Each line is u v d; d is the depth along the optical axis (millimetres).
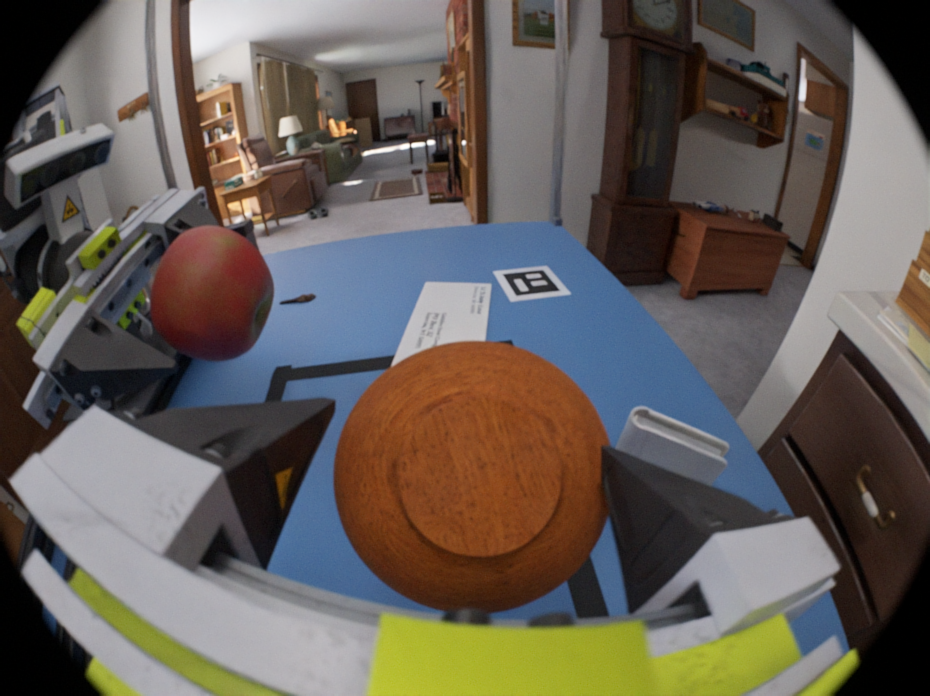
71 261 101
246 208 3876
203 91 2819
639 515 82
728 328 1636
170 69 958
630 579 75
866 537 171
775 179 1810
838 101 1283
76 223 115
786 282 2134
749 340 1548
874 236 342
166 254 117
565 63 536
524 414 102
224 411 75
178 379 385
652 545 72
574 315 480
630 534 84
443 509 92
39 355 76
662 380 375
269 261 683
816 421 296
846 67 953
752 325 1656
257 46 2894
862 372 226
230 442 64
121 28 600
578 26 1218
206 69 2686
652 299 1862
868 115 237
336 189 4260
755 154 1688
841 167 1645
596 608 197
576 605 201
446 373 118
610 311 487
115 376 108
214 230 132
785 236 1607
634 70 1201
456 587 94
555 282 553
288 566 223
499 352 130
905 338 168
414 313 489
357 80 8052
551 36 1252
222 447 56
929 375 124
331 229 2920
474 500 93
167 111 1113
